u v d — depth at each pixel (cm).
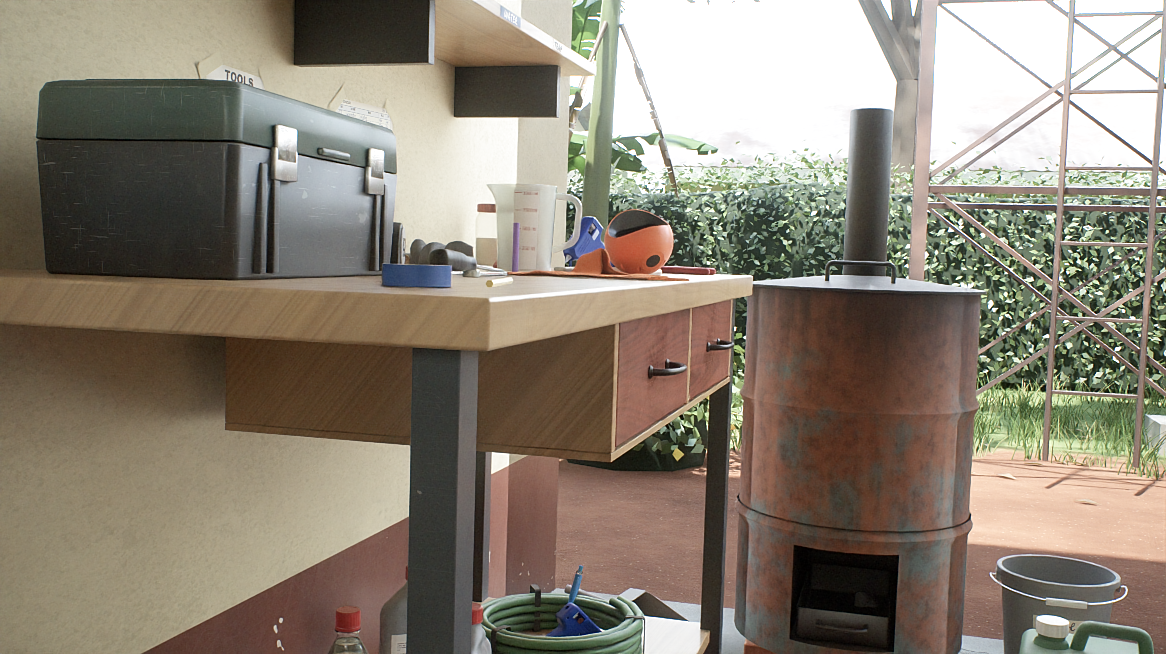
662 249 180.1
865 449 236.0
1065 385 895.4
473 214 240.7
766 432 248.8
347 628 155.0
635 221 185.3
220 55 149.8
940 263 904.6
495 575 265.3
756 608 252.4
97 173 102.5
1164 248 859.0
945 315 236.7
